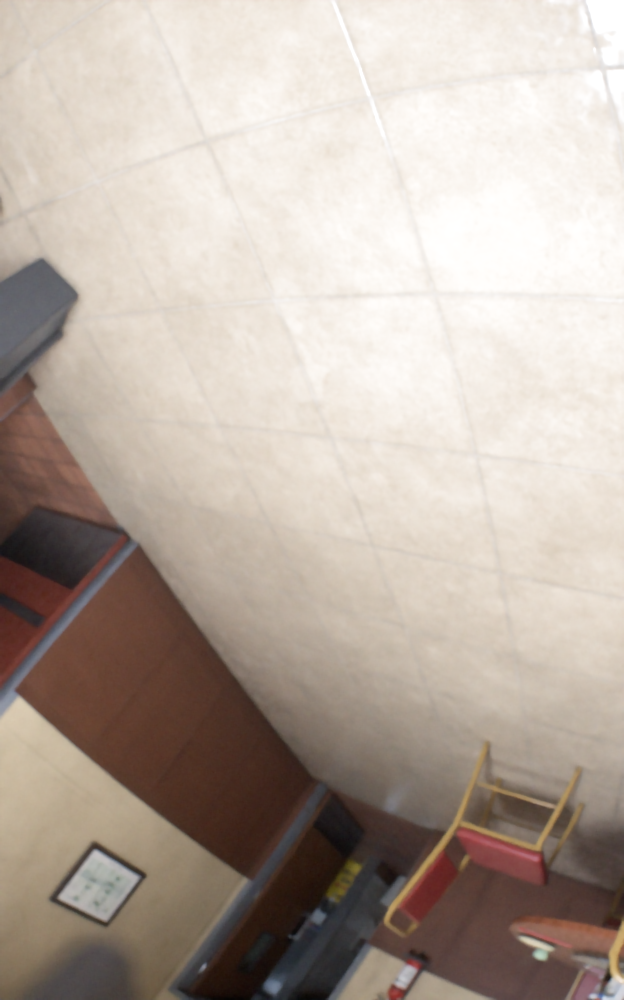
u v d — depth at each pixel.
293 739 4.468
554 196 1.020
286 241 1.445
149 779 3.633
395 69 0.988
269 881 4.609
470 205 1.132
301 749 4.559
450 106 0.994
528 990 3.210
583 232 1.040
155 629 3.523
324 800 5.020
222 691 4.036
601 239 1.028
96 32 1.203
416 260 1.298
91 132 1.470
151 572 3.440
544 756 2.594
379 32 0.941
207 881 4.211
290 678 3.544
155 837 3.740
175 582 3.449
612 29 0.725
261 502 2.360
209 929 4.265
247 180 1.364
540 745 2.540
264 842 4.678
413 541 2.024
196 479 2.506
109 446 2.729
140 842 3.641
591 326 1.173
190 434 2.295
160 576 3.495
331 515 2.172
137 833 3.613
